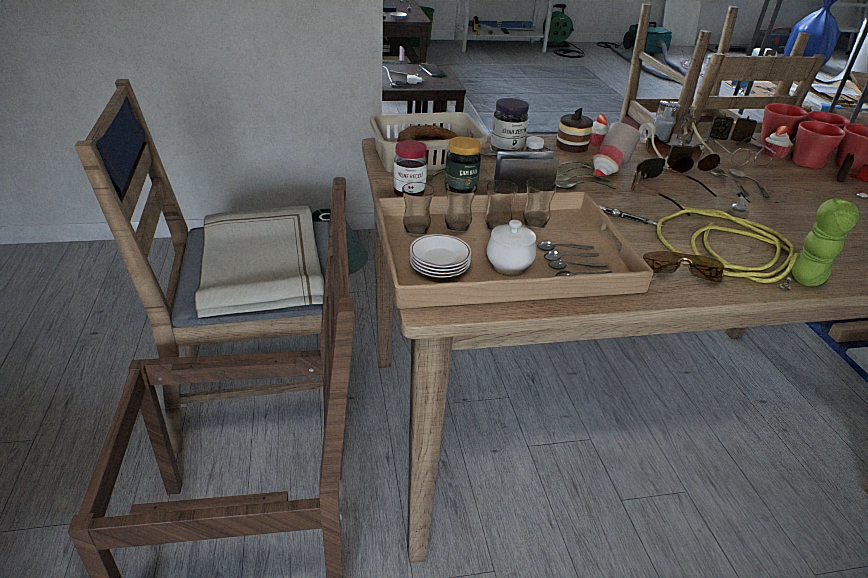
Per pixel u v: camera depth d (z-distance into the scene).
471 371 2.006
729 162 1.624
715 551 1.524
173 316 1.439
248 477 1.622
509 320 1.013
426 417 1.156
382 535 1.507
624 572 1.464
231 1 2.113
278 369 1.365
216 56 2.206
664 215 1.353
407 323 0.991
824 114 1.716
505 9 5.537
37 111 2.204
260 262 1.592
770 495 1.671
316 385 1.655
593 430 1.827
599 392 1.960
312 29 2.212
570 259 1.168
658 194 1.384
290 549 1.463
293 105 2.356
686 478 1.702
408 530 1.417
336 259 0.986
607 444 1.786
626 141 1.505
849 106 4.339
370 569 1.434
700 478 1.705
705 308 1.077
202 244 1.680
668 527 1.572
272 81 2.291
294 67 2.276
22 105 2.183
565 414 1.873
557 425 1.835
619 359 2.097
